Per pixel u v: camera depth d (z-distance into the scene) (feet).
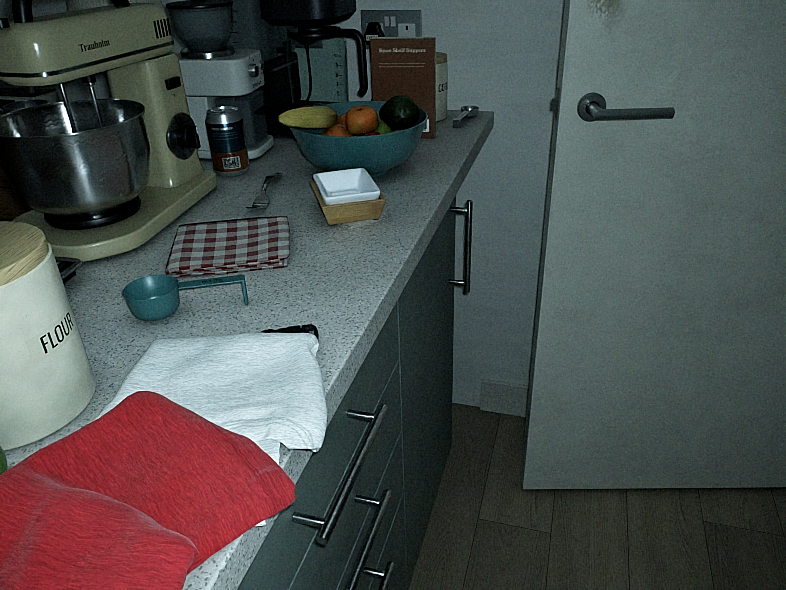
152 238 3.097
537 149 5.061
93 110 3.219
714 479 5.389
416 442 3.876
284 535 2.008
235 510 1.565
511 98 4.924
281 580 2.026
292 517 2.050
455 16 4.747
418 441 3.933
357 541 2.842
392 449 3.290
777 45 3.666
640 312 4.580
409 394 3.533
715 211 4.182
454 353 6.265
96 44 2.820
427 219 3.192
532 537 5.101
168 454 1.698
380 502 2.688
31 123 3.102
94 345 2.297
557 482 5.442
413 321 3.424
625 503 5.369
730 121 3.888
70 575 1.357
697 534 5.076
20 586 1.329
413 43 4.121
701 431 5.127
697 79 3.769
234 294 2.590
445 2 4.718
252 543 1.617
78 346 1.947
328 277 2.691
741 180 4.073
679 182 4.088
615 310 4.575
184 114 3.433
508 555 4.963
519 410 6.325
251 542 1.611
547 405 5.023
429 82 4.229
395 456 3.374
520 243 5.497
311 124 3.607
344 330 2.331
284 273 2.735
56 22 2.660
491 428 6.221
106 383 2.098
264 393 1.977
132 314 2.478
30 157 2.675
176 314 2.467
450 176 3.730
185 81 3.880
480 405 6.431
